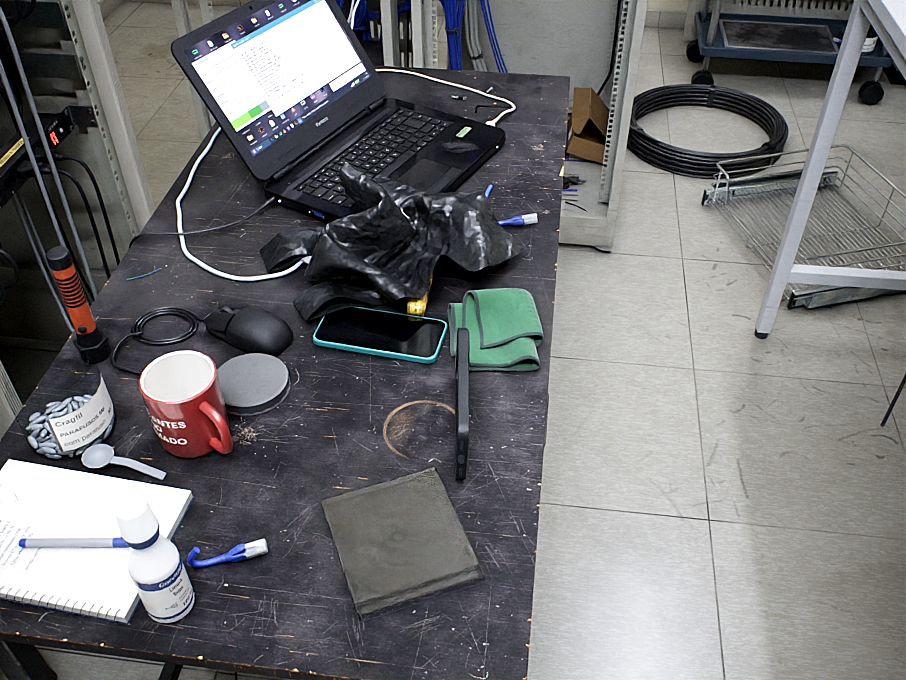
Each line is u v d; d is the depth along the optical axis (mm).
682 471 1884
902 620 1620
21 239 1814
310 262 1135
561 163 1388
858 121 3029
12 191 1404
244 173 1367
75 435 918
